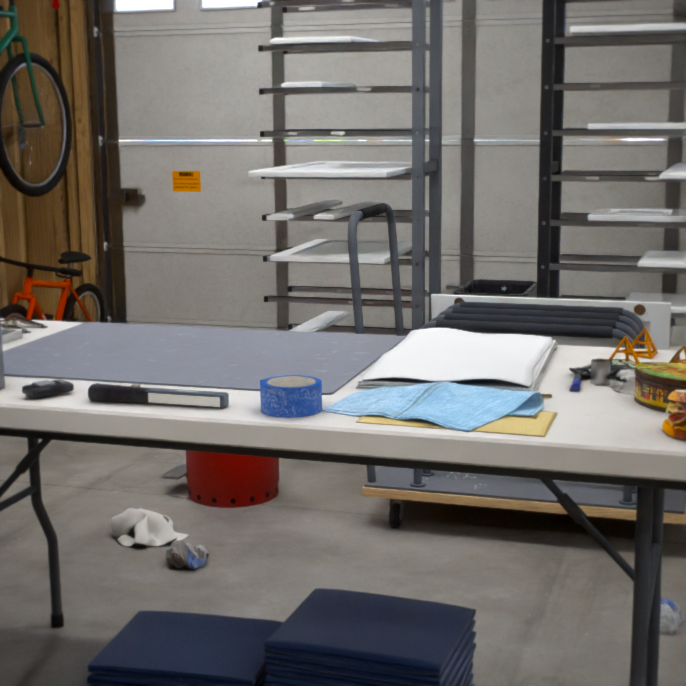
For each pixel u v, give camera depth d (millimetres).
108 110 6058
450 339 2466
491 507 3468
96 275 6310
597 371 2163
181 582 3216
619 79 5306
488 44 5446
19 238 6026
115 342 2588
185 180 6008
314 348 2501
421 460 1867
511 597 3095
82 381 2239
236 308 6054
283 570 3292
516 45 5411
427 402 1995
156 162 6037
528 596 3100
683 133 3932
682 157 5288
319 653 2370
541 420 1919
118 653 2575
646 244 5402
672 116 5264
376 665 2325
